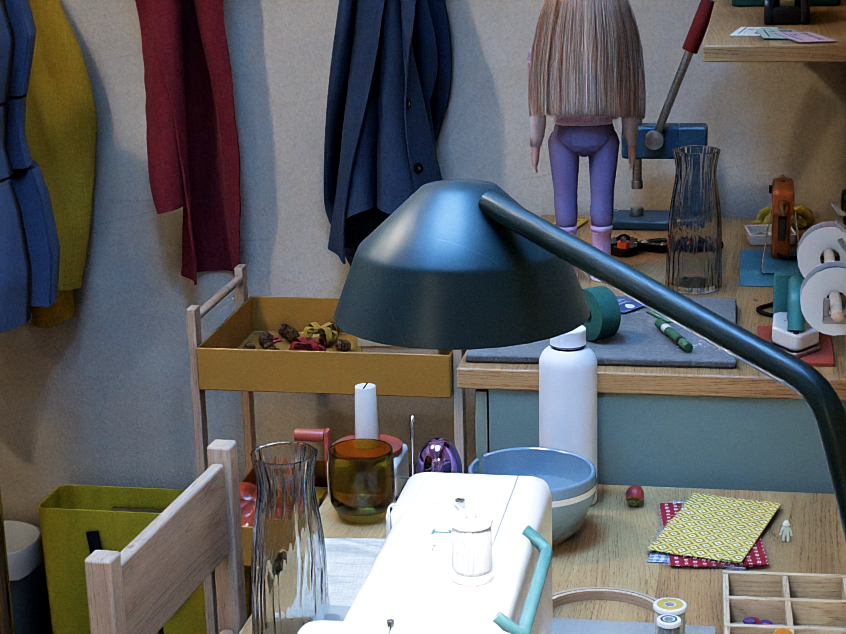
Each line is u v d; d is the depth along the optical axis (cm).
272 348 295.7
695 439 222.7
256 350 281.2
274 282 327.2
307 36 313.7
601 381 222.5
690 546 202.2
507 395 225.6
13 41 272.0
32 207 286.2
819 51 209.8
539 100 255.4
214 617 296.9
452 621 117.6
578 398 211.9
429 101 304.6
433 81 303.7
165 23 304.7
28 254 279.9
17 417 344.3
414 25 301.2
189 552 207.5
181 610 330.9
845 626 182.0
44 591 351.9
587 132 257.7
